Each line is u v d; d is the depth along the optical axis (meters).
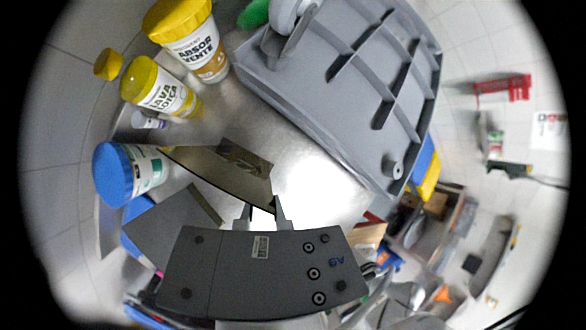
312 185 0.313
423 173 0.804
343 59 0.227
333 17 0.210
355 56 0.208
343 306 1.080
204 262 0.055
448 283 0.570
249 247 0.071
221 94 0.246
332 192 0.327
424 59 0.291
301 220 0.318
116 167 0.102
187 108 0.196
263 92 0.207
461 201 0.725
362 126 0.252
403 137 0.285
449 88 0.429
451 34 0.216
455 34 0.201
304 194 0.311
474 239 0.595
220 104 0.249
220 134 0.257
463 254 0.624
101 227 0.119
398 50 0.247
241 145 0.269
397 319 0.180
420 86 0.286
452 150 0.705
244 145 0.270
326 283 0.056
